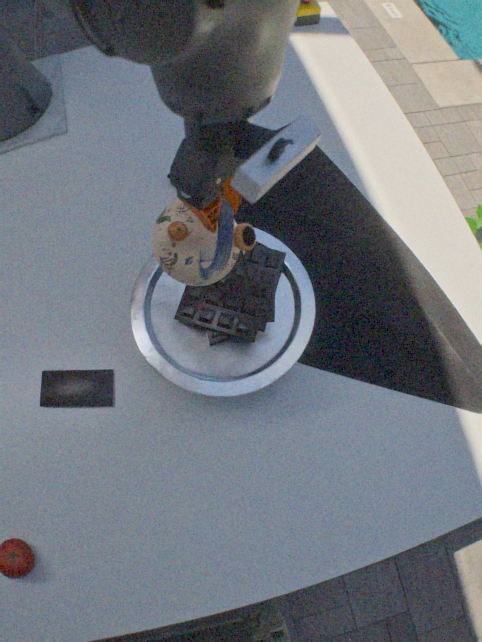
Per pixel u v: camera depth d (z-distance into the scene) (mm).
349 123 967
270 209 869
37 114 962
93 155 942
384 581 1306
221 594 644
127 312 813
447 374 751
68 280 837
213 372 667
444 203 891
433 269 837
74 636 616
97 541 674
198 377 652
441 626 1241
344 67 1035
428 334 766
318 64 1038
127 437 735
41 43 2217
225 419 745
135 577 654
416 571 1313
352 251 818
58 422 743
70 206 896
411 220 876
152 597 642
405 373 763
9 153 954
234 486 706
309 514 688
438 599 1275
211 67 280
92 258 853
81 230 875
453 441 723
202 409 751
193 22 219
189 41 231
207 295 669
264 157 347
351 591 1299
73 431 738
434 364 758
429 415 740
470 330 788
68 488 704
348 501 694
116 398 758
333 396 756
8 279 840
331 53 1054
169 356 676
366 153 936
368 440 728
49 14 2319
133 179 917
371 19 2251
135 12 216
